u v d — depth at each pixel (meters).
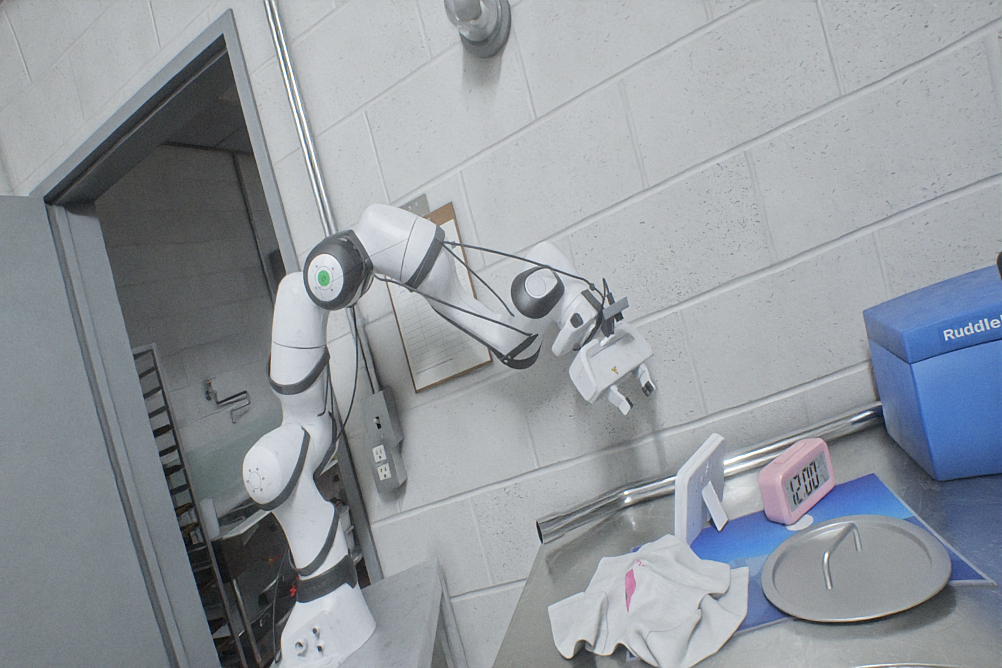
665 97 1.159
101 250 2.054
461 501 1.434
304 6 1.424
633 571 0.877
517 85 1.262
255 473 1.076
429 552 1.484
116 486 1.857
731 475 1.164
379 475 1.452
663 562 0.882
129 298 3.593
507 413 1.362
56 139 1.809
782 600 0.731
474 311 1.173
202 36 1.532
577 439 1.309
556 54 1.225
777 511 0.902
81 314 1.912
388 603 1.296
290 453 1.112
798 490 0.905
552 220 1.269
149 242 3.834
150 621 1.850
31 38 1.793
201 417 3.912
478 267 1.344
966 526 0.729
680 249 1.184
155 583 1.940
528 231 1.291
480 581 1.441
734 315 1.162
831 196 1.073
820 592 0.721
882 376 0.969
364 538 1.537
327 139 1.446
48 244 1.816
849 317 1.086
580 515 1.207
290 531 1.148
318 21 1.415
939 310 0.834
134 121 1.699
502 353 1.166
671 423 1.231
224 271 4.426
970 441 0.806
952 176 1.000
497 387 1.363
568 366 1.296
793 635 0.684
